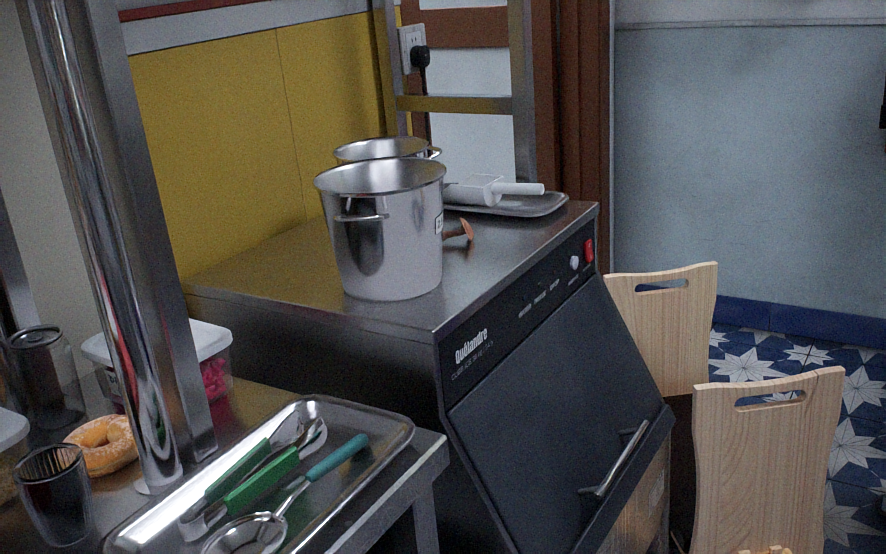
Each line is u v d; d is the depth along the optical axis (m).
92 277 0.725
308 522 0.743
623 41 2.487
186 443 0.838
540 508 1.063
